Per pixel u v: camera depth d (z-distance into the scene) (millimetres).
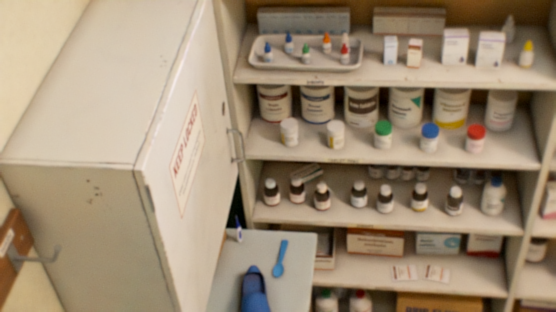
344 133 2191
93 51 1392
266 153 2154
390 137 2099
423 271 2551
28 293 1314
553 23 1946
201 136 1507
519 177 2338
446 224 2273
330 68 1923
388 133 2080
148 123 1220
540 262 2538
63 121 1243
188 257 1439
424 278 2524
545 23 2017
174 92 1300
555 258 2546
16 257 1213
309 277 2190
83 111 1258
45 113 1263
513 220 2263
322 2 2068
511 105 2075
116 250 1298
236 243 2311
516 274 2371
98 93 1293
